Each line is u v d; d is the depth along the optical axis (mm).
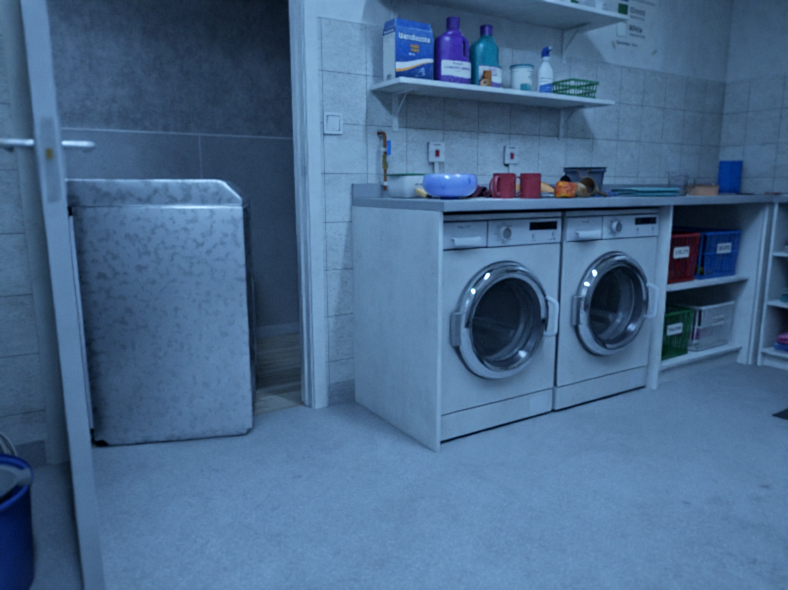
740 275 3169
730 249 3086
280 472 2008
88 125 3117
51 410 2035
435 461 2087
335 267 2531
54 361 2017
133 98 3209
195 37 3326
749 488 1899
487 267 2214
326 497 1846
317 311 2510
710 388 2838
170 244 2102
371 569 1499
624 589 1424
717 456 2124
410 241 2161
